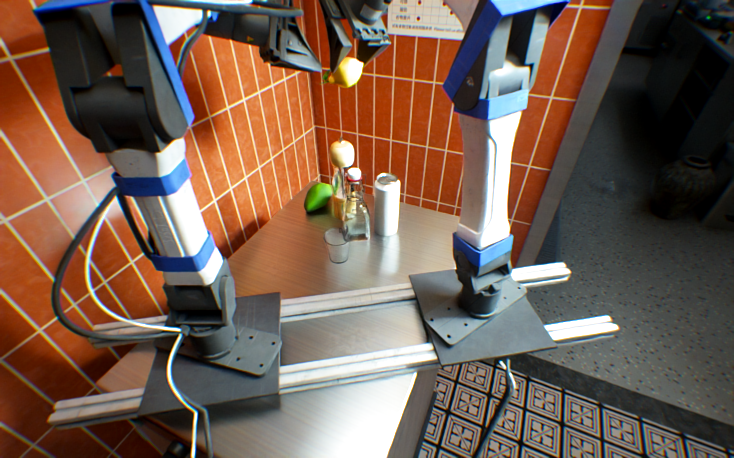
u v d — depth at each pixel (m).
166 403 0.514
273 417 0.533
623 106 4.280
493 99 0.421
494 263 0.557
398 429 0.533
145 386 0.572
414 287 0.678
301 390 0.564
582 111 0.958
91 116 0.346
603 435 1.494
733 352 1.781
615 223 2.574
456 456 1.440
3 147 0.550
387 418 0.531
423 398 0.935
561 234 2.486
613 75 5.198
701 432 1.499
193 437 0.476
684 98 3.359
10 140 0.555
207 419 0.487
